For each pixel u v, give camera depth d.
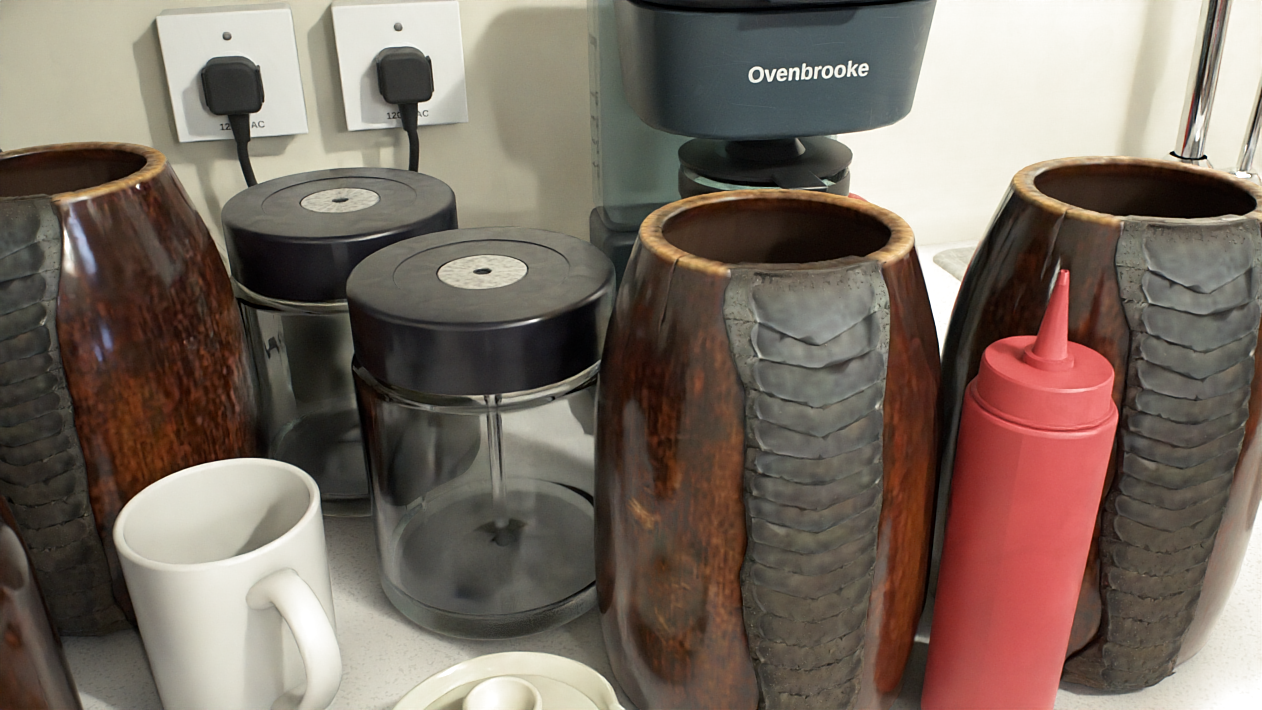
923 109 0.932
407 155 0.839
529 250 0.530
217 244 0.673
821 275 0.382
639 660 0.457
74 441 0.482
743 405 0.388
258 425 0.566
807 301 0.380
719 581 0.416
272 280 0.560
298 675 0.470
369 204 0.592
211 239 0.535
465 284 0.493
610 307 0.498
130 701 0.497
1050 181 0.500
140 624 0.455
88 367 0.475
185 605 0.435
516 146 0.857
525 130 0.854
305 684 0.474
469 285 0.492
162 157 0.517
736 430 0.391
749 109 0.569
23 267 0.457
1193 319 0.417
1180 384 0.423
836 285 0.383
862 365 0.386
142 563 0.430
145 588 0.436
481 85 0.831
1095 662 0.479
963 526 0.426
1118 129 0.989
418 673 0.510
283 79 0.763
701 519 0.408
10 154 0.529
